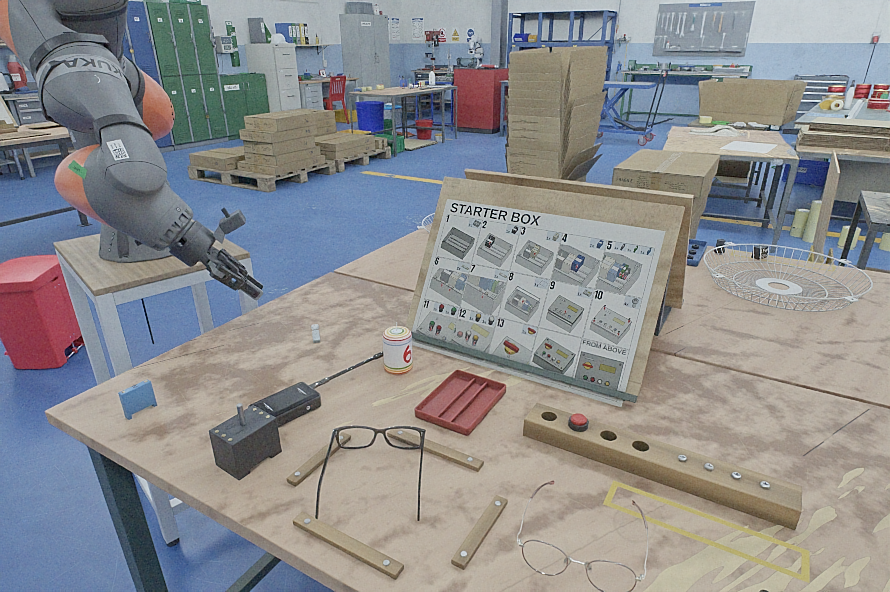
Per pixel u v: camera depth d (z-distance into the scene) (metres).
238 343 1.114
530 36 10.291
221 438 0.753
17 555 1.615
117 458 0.825
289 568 1.572
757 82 5.452
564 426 0.820
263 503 0.728
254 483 0.761
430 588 0.614
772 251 3.878
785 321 1.193
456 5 11.193
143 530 1.044
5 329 2.434
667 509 0.716
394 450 0.821
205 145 7.999
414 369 1.024
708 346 1.097
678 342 1.112
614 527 0.690
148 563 1.070
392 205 5.042
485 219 1.077
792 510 0.675
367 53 10.503
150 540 1.062
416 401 0.933
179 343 2.748
